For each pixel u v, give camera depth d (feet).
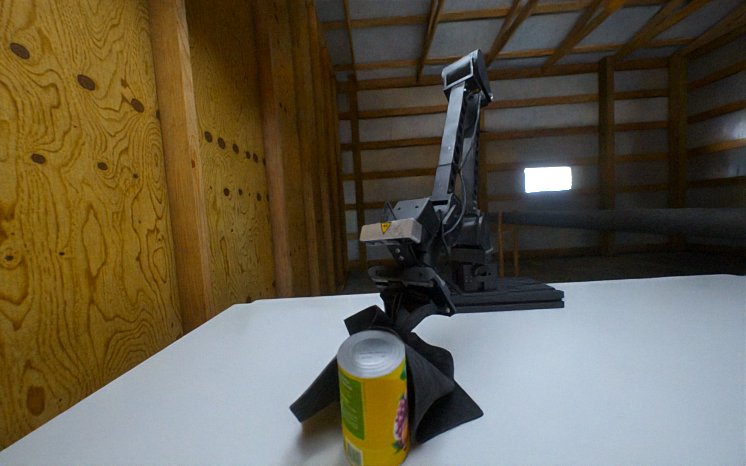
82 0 1.561
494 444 0.696
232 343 1.382
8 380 1.158
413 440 0.686
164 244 2.049
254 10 3.932
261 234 3.771
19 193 1.232
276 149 4.053
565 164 13.017
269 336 1.438
